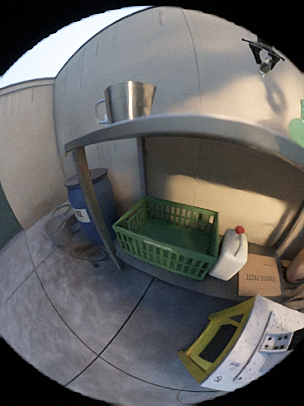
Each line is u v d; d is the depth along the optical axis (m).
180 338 0.343
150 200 0.769
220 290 0.412
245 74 0.166
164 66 0.328
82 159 0.342
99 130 0.199
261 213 0.532
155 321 0.453
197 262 0.567
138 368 0.168
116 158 0.875
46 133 0.998
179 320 0.447
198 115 0.115
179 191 0.771
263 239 0.589
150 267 0.572
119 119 0.259
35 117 0.688
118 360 0.204
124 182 0.973
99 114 0.702
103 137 0.205
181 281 0.492
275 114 0.213
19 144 0.650
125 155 0.820
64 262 0.756
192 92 0.390
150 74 0.391
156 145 0.672
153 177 0.811
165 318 0.467
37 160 1.034
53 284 0.554
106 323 0.416
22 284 0.406
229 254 0.374
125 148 0.786
